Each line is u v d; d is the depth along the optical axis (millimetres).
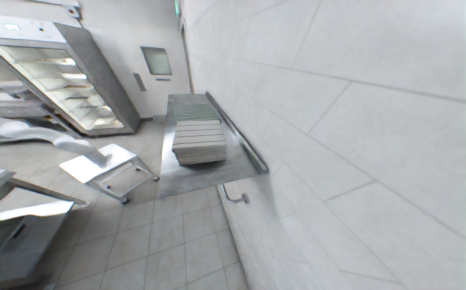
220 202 1540
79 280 962
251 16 270
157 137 2537
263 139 327
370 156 132
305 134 202
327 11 141
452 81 84
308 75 178
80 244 1131
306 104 190
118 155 1243
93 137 2386
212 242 1213
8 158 1843
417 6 91
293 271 322
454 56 82
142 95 2493
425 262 112
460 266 96
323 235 210
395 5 99
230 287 989
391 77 108
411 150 106
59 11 1583
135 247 1142
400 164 114
